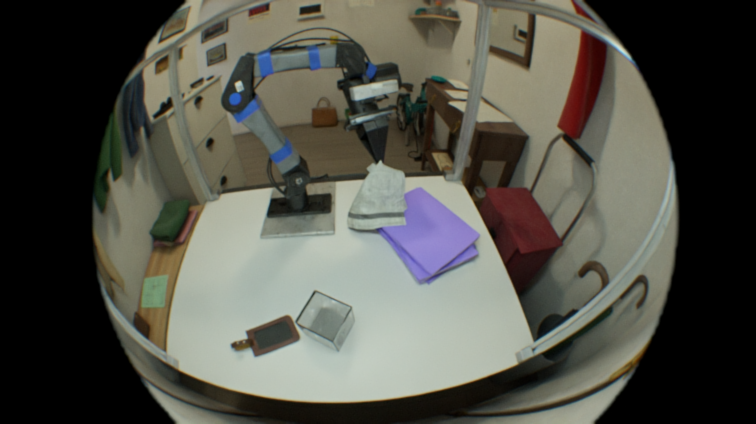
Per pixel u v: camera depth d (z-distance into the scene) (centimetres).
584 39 33.3
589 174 62.5
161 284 69.4
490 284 53.2
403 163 213.7
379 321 47.0
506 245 72.9
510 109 107.9
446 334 44.9
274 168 205.7
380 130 49.0
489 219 83.9
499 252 77.5
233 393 77.0
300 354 40.6
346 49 39.8
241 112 40.6
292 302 48.6
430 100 152.8
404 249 55.1
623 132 40.1
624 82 28.9
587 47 34.8
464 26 130.1
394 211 60.9
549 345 33.0
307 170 58.0
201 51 161.4
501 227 75.8
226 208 67.9
